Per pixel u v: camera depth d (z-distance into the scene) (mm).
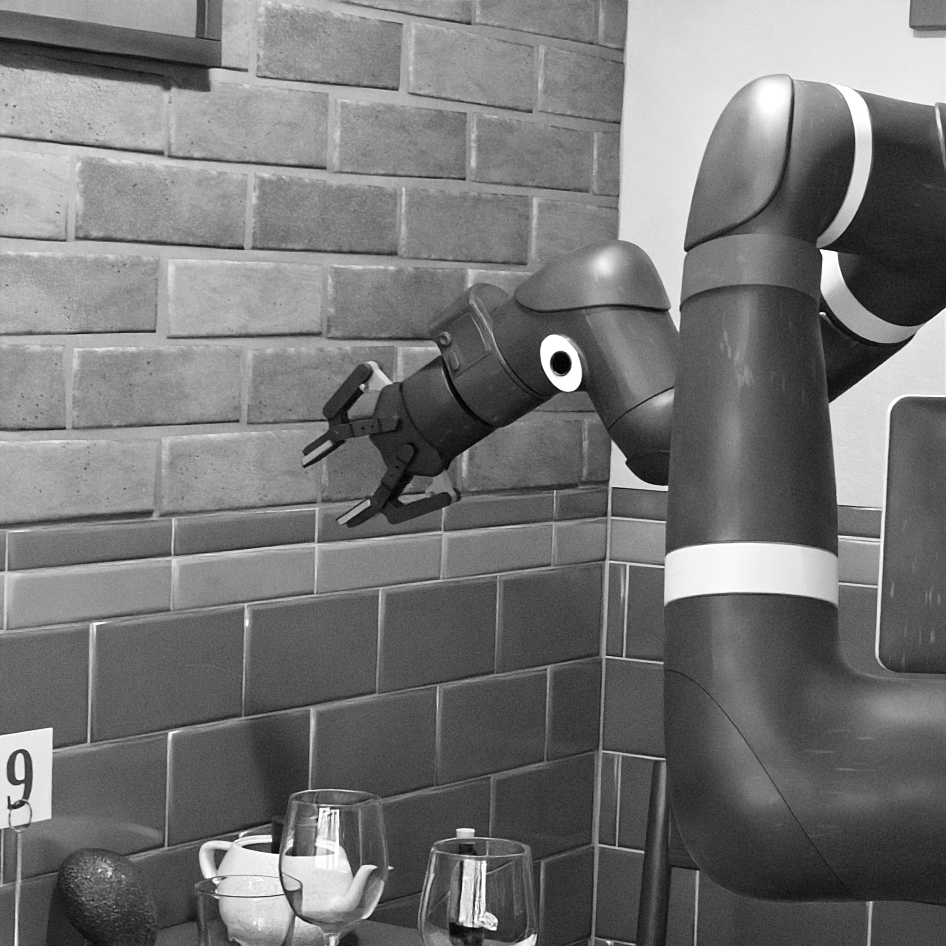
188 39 2317
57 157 2232
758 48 2859
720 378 1711
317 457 2326
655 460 2138
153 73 2319
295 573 2538
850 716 1668
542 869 2945
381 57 2581
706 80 2893
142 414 2343
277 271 2478
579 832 3000
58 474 2260
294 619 2542
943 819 1653
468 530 2773
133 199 2308
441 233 2686
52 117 2219
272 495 2502
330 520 2574
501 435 2803
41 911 2289
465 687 2788
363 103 2565
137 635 2360
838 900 1693
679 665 1696
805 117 1748
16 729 2245
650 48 2926
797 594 1686
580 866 3007
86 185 2259
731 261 1724
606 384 2158
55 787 2290
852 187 1757
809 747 1655
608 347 2152
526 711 2889
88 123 2255
